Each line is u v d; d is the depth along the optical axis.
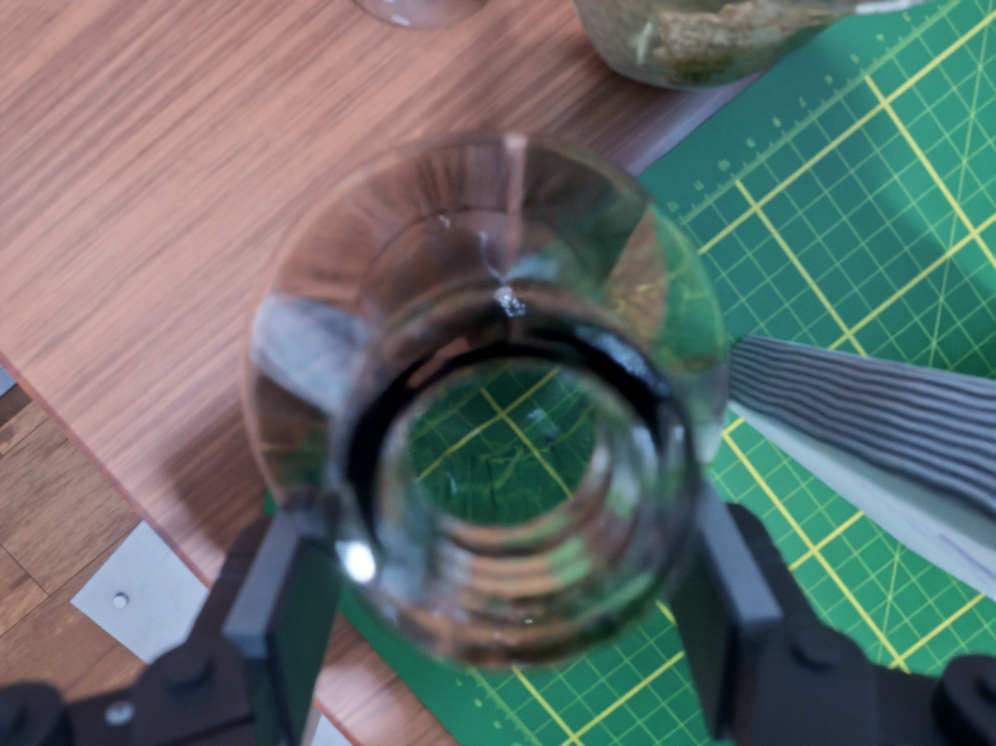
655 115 0.221
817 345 0.229
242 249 0.220
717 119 0.219
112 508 0.971
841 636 0.086
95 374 0.223
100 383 0.223
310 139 0.217
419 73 0.217
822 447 0.159
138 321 0.221
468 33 0.216
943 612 0.242
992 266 0.229
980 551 0.136
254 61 0.214
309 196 0.219
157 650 0.985
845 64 0.219
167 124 0.215
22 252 0.217
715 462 0.232
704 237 0.223
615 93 0.220
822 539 0.237
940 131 0.223
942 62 0.220
